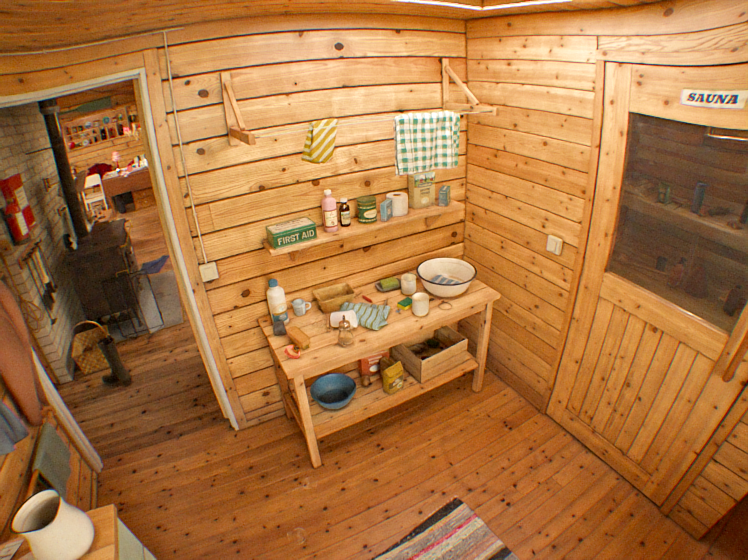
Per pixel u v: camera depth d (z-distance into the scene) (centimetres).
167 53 135.0
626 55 120.2
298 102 170.4
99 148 788.9
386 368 211.5
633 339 156.0
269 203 183.6
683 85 106.3
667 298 236.4
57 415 167.3
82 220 303.0
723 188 248.3
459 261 225.3
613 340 166.8
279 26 151.7
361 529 167.9
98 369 275.7
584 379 188.3
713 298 222.6
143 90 136.8
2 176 213.4
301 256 202.7
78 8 80.1
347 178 197.3
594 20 126.4
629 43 118.6
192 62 142.0
